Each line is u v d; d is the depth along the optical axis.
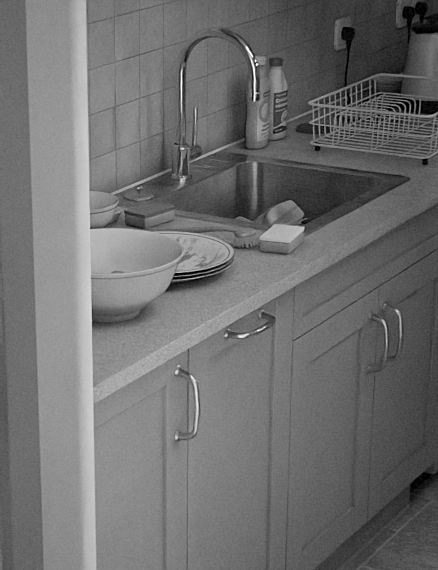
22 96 1.912
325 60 4.204
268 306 2.949
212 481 2.920
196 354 2.758
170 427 2.733
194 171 3.639
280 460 3.124
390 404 3.558
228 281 2.885
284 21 3.976
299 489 3.225
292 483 3.191
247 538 3.089
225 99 3.811
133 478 2.680
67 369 2.176
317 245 3.072
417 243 3.502
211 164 3.695
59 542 2.247
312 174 3.631
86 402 2.232
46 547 2.221
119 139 3.466
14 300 1.982
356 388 3.383
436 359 3.716
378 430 3.509
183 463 2.798
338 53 4.259
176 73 3.499
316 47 4.147
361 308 3.302
